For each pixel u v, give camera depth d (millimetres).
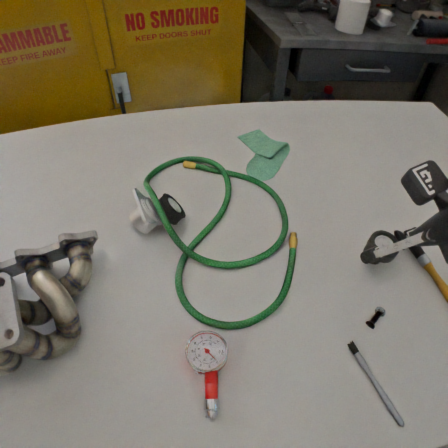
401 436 374
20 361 408
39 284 423
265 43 1011
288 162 729
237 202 649
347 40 876
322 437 380
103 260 559
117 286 527
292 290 526
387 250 449
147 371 440
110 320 489
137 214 561
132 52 893
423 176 364
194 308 495
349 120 854
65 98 960
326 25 964
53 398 406
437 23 919
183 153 746
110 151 754
